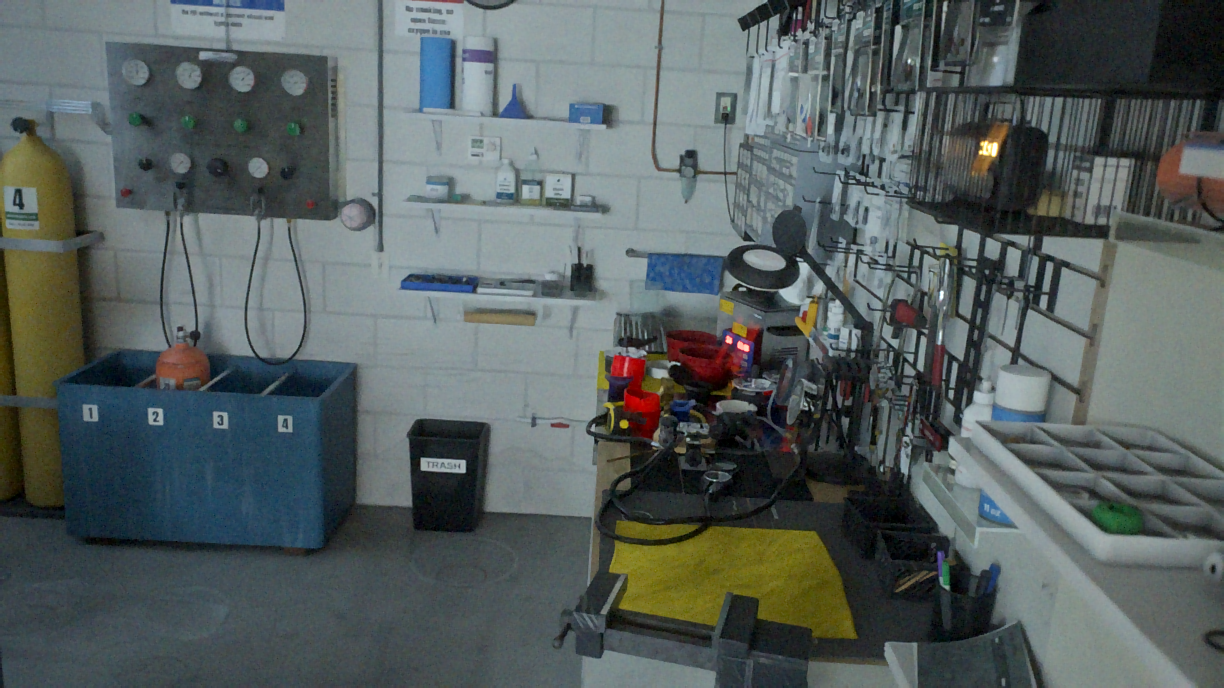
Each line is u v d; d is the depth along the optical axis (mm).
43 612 3275
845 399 2186
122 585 3468
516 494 4208
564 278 3986
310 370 4039
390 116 3841
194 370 3745
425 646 3196
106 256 3983
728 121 3793
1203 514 904
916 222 2049
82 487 3669
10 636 3132
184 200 3803
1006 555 1557
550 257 3966
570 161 3876
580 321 4026
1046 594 1415
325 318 4034
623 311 4015
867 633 1606
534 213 3724
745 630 1348
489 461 4174
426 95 3696
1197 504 922
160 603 3366
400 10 3748
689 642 1379
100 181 3913
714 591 1705
